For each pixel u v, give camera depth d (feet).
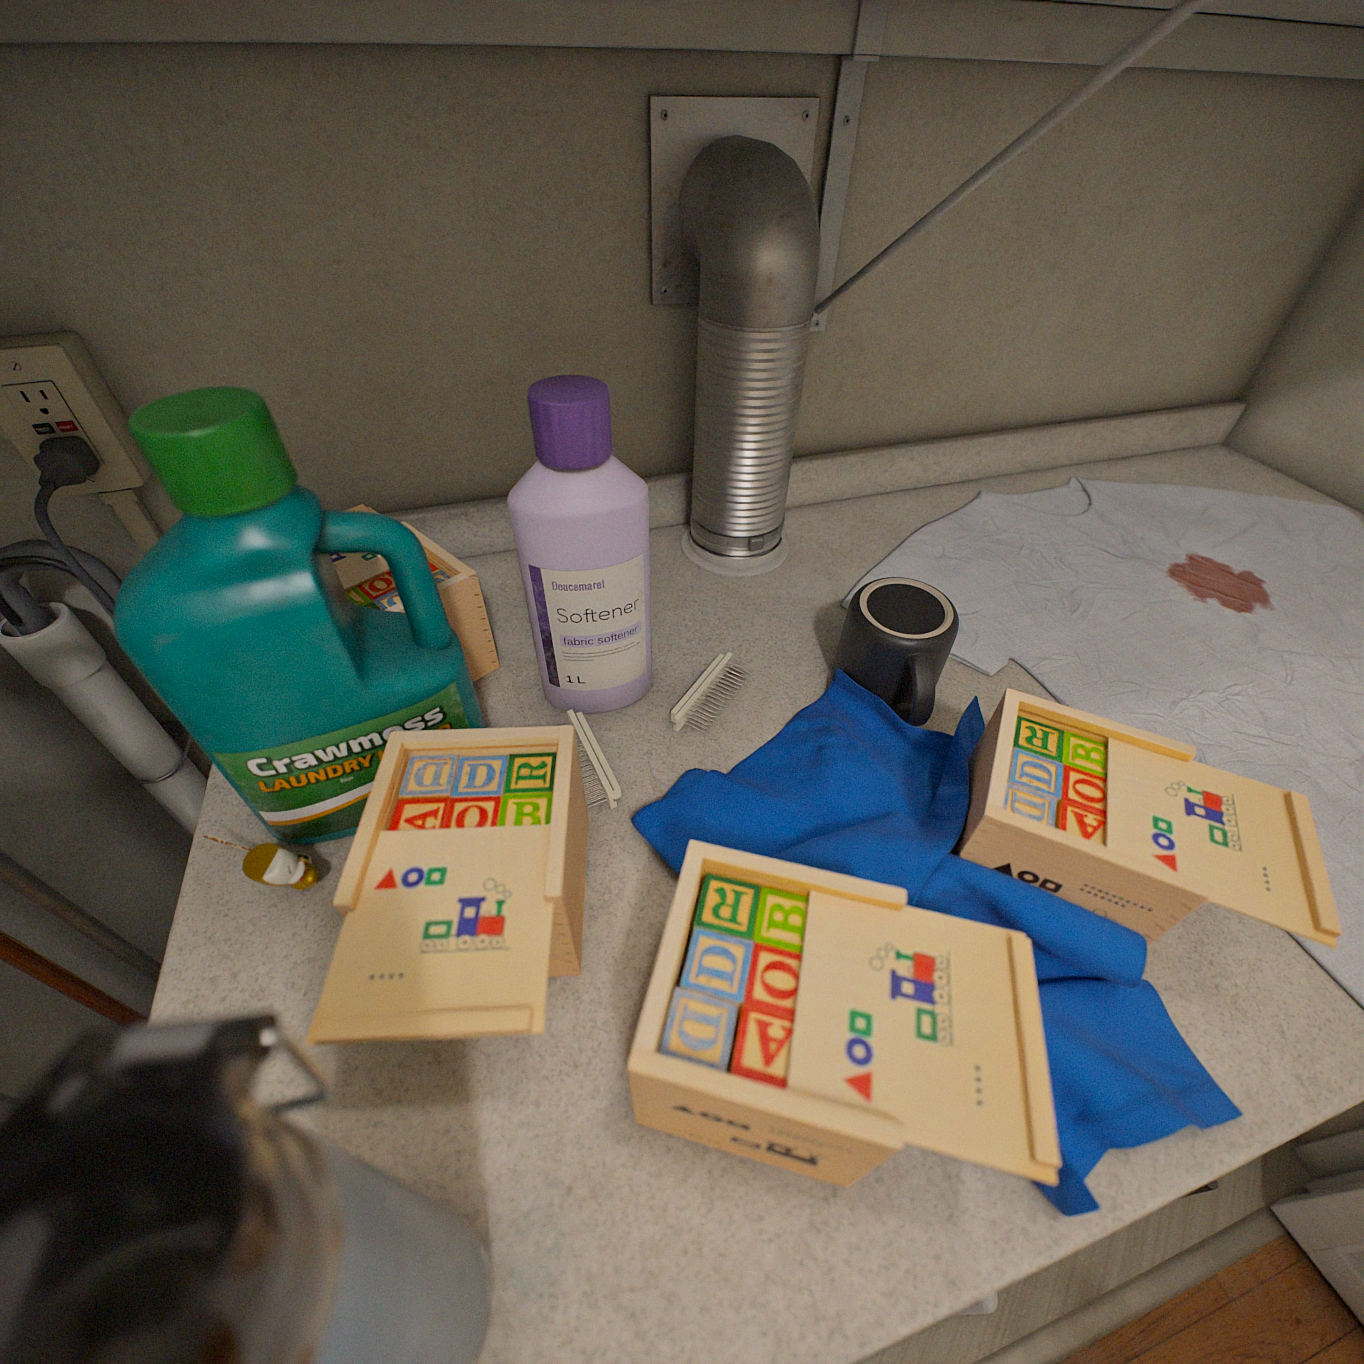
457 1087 1.138
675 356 2.125
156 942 2.376
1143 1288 3.054
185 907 1.365
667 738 1.729
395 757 1.236
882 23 1.622
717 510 2.151
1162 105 2.042
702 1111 0.924
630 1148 1.078
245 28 1.315
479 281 1.813
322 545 1.134
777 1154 0.999
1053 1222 1.015
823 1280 0.963
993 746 1.316
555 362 2.023
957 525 2.519
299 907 1.371
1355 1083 1.158
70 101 1.352
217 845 1.474
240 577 1.039
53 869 1.965
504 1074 1.154
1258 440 3.019
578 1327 0.922
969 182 1.416
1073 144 2.043
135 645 1.036
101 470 1.739
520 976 0.972
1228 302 2.660
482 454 2.150
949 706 1.832
